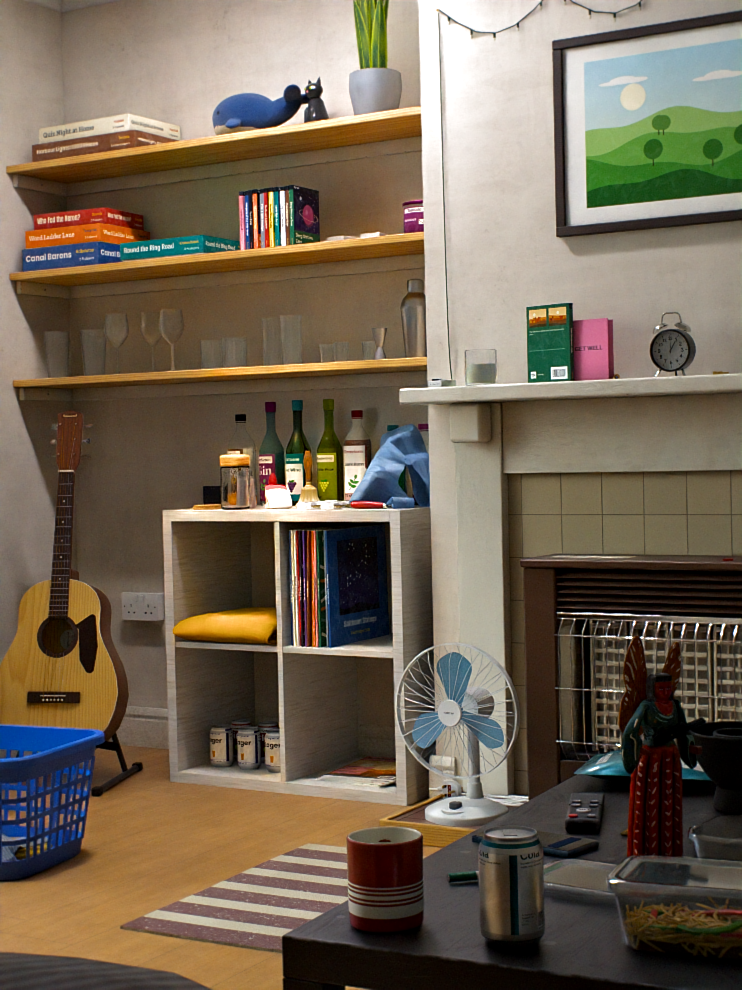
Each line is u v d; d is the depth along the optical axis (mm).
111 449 5192
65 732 3864
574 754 3821
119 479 5180
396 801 4226
